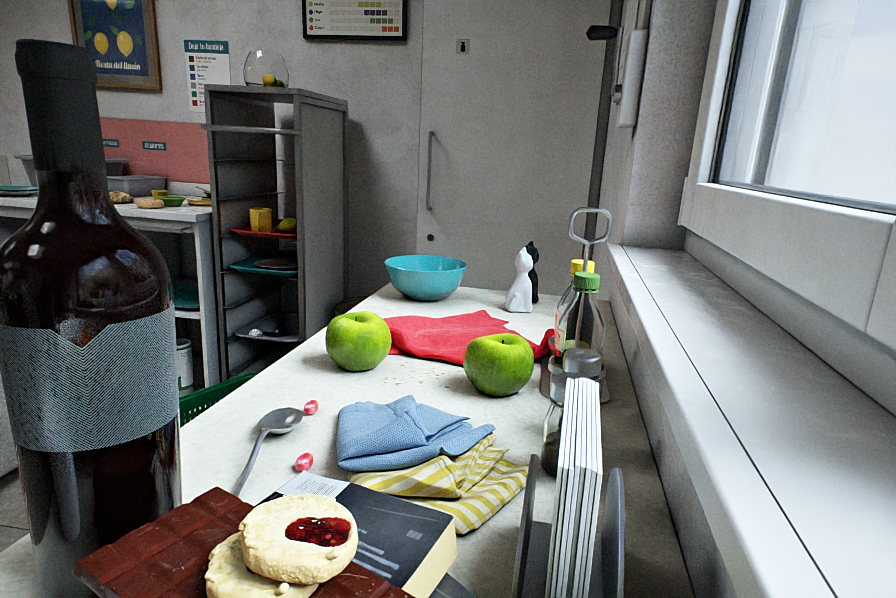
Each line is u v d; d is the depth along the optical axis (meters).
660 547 0.419
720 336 0.504
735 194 0.651
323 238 2.341
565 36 1.715
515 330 0.910
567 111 1.764
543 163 1.815
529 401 0.650
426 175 1.897
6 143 2.869
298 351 0.771
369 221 2.603
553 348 0.746
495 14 1.738
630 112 0.972
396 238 2.597
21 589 0.357
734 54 0.803
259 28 2.489
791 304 0.519
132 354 0.310
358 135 2.517
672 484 0.467
